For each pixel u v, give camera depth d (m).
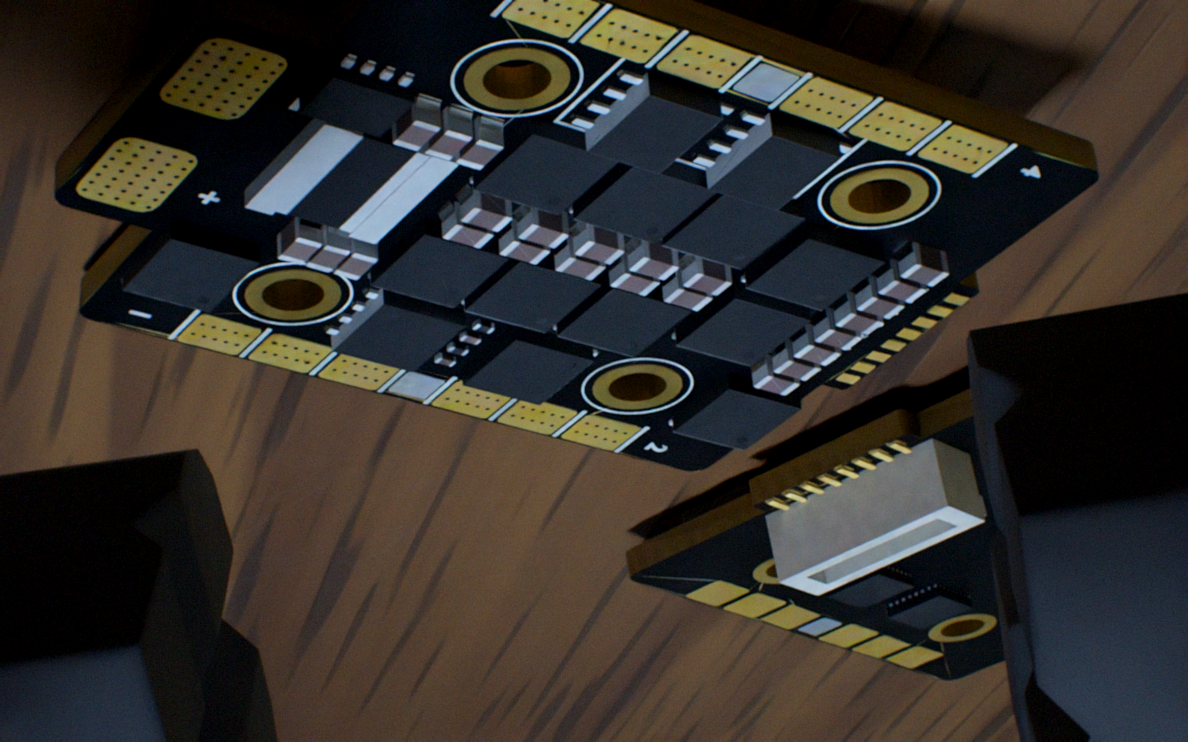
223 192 0.138
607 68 0.132
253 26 0.128
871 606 0.198
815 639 0.201
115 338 0.155
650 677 0.212
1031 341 0.110
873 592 0.193
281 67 0.130
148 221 0.140
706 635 0.206
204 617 0.113
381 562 0.186
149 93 0.131
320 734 0.211
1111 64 0.146
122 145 0.135
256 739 0.118
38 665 0.102
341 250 0.141
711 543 0.184
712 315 0.149
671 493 0.184
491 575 0.191
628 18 0.129
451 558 0.187
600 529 0.187
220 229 0.141
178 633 0.107
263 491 0.174
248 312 0.148
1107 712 0.102
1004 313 0.169
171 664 0.106
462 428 0.171
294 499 0.176
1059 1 0.140
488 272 0.144
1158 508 0.099
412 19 0.128
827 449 0.177
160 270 0.142
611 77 0.133
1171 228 0.163
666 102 0.133
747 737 0.227
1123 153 0.155
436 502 0.179
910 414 0.175
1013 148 0.140
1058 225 0.161
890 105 0.136
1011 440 0.104
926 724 0.231
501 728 0.216
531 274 0.145
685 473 0.182
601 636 0.203
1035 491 0.100
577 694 0.213
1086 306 0.170
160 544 0.111
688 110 0.133
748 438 0.160
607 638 0.204
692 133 0.135
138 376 0.159
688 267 0.146
